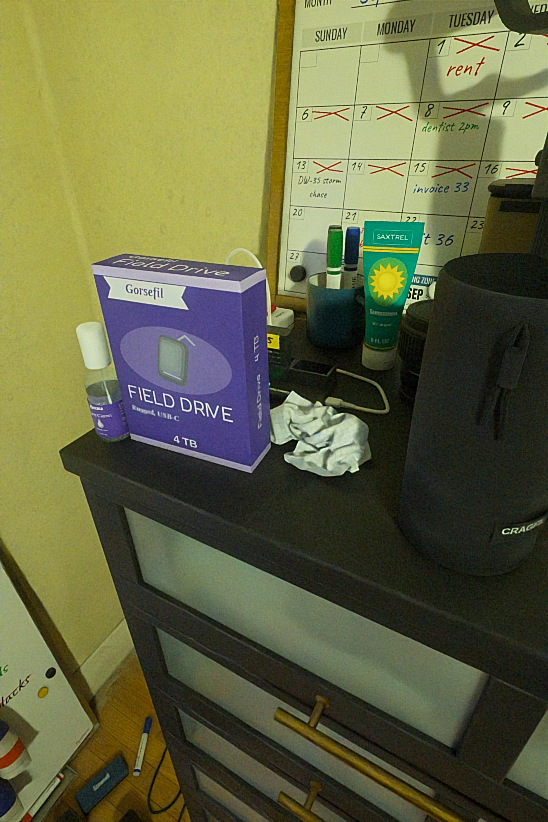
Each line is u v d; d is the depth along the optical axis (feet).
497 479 0.814
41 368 3.224
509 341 0.672
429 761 1.217
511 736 1.003
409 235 1.561
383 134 1.898
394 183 1.940
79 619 4.221
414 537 1.011
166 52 2.304
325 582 1.034
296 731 1.269
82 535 3.986
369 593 0.976
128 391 1.309
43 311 3.129
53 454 3.500
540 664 0.834
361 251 2.103
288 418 1.370
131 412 1.351
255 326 1.096
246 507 1.156
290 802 1.620
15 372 3.060
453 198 1.852
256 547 1.103
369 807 1.564
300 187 2.141
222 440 1.249
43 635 3.629
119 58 2.445
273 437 1.376
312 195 2.126
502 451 0.781
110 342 1.240
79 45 2.525
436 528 0.944
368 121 1.909
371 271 1.645
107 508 1.443
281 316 2.027
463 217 1.858
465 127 1.753
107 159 2.801
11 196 2.755
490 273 0.905
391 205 1.975
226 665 1.566
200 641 1.577
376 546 1.042
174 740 2.322
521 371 0.702
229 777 2.163
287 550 1.047
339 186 2.054
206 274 1.030
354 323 1.894
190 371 1.167
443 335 0.780
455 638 0.912
